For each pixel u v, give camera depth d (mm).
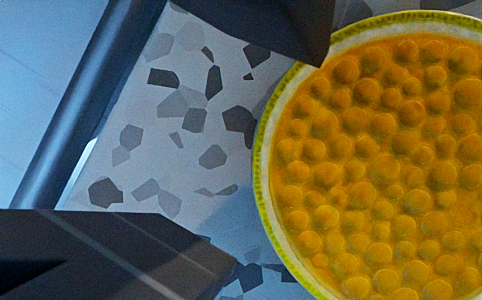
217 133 113
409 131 93
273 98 95
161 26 111
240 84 111
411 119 92
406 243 96
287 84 95
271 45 60
